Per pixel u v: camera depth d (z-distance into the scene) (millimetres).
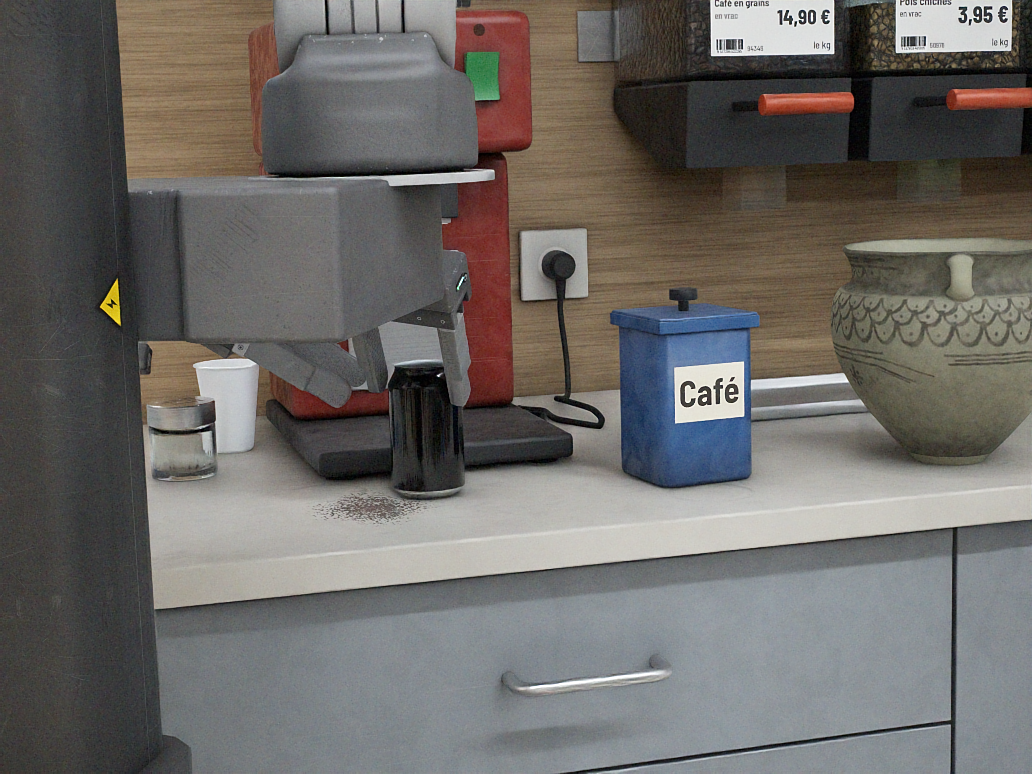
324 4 956
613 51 2060
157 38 1915
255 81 1825
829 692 1503
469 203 1783
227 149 1953
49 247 807
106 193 835
